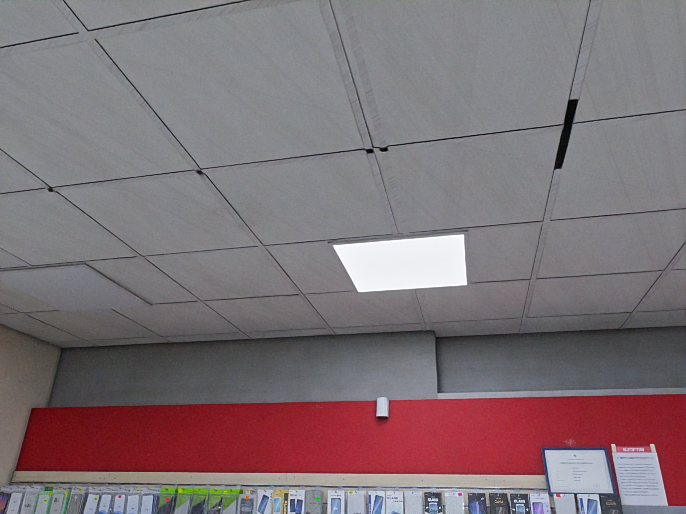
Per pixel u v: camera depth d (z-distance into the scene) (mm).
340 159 1768
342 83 1451
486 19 1253
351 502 2852
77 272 2648
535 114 1548
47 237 2333
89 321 3400
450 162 1771
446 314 3140
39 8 1251
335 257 2460
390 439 3055
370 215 2101
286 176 1865
